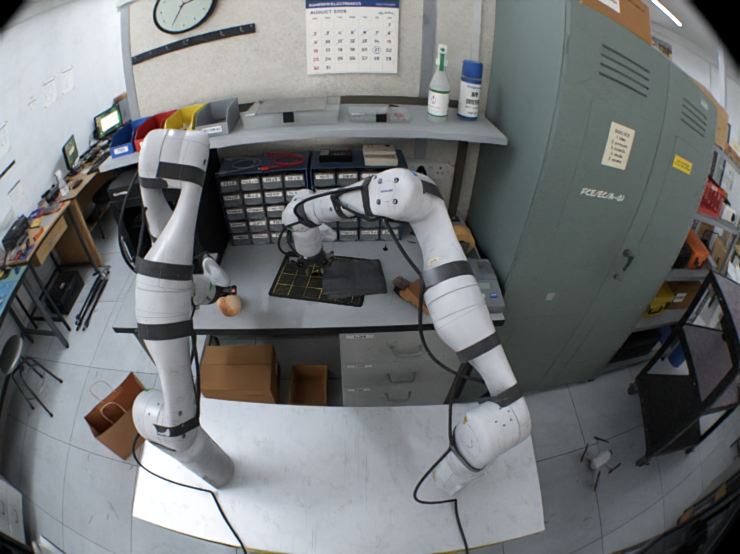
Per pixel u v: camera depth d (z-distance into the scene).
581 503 1.265
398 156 1.157
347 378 1.307
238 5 0.815
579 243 0.983
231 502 0.660
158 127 0.995
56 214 1.818
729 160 0.634
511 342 1.338
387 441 0.784
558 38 0.568
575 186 0.831
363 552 0.592
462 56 0.997
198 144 0.440
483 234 1.303
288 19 0.885
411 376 1.320
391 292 1.130
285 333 1.044
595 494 1.281
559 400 1.723
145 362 1.889
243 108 1.062
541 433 1.595
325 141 1.239
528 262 1.036
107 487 1.283
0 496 0.586
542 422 1.640
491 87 1.042
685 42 1.368
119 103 2.887
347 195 0.668
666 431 1.259
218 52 0.940
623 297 1.191
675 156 0.698
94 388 1.713
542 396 1.752
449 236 0.591
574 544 1.100
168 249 0.446
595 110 0.657
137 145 0.884
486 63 1.008
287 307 1.084
